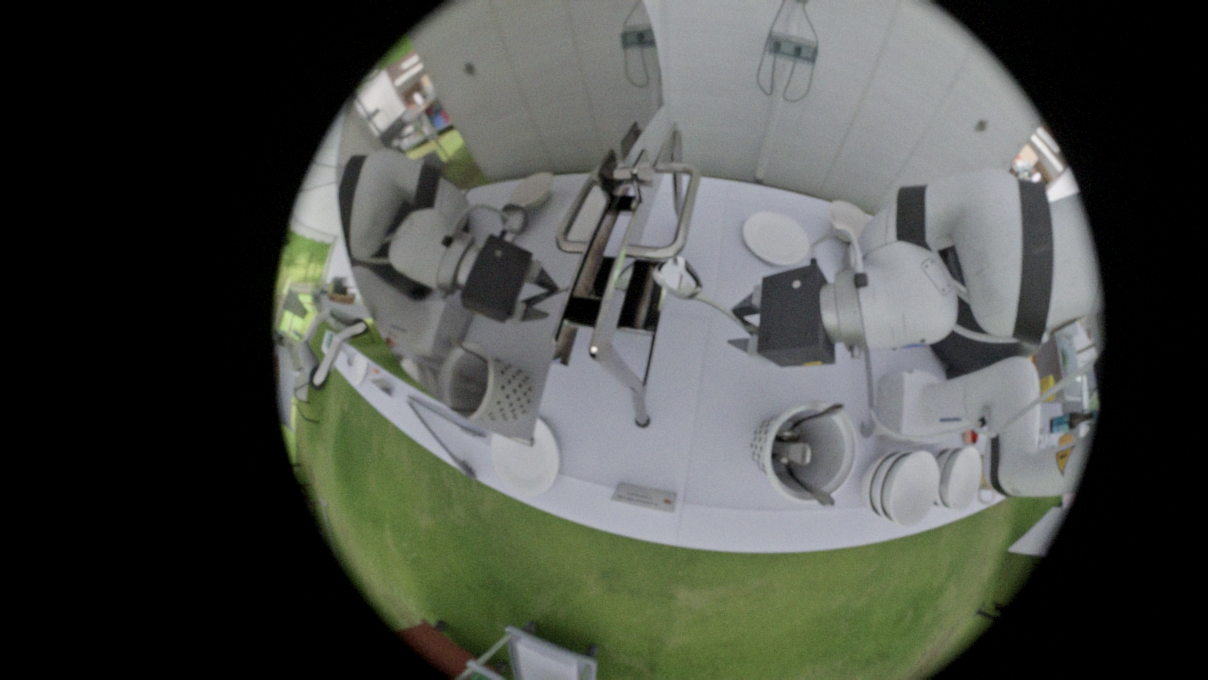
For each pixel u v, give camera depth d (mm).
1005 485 110
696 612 800
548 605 767
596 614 774
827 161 1288
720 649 704
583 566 872
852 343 196
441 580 696
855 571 832
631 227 195
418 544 760
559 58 68
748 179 1582
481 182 64
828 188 1480
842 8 389
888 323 165
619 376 221
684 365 424
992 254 85
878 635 619
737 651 694
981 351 281
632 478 364
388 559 619
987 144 594
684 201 218
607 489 357
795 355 229
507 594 757
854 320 183
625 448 379
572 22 58
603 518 340
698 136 1323
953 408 246
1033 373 128
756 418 396
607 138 145
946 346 360
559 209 119
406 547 714
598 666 622
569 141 106
